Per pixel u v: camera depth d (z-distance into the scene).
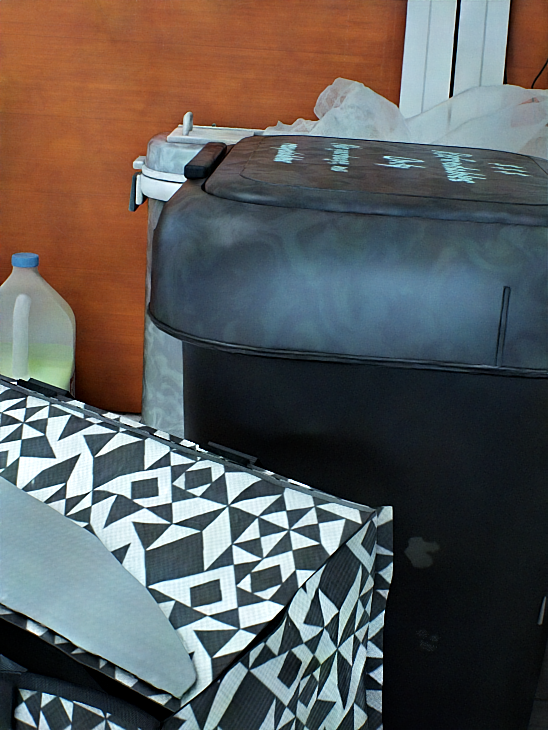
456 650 0.834
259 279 0.734
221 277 0.741
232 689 0.582
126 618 0.618
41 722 0.602
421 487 0.794
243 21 1.925
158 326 0.789
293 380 0.774
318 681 0.640
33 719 0.605
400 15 1.906
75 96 1.978
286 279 0.732
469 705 0.849
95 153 2.002
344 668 0.665
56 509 0.719
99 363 2.108
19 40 1.957
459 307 0.730
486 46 1.883
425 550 0.809
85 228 2.040
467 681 0.842
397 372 0.767
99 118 1.985
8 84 1.979
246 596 0.627
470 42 1.884
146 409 1.894
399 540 0.808
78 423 0.781
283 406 0.781
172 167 1.750
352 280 0.729
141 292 2.066
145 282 1.861
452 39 1.885
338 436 0.785
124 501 0.705
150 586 0.646
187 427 0.829
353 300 0.733
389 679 0.846
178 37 1.939
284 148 0.923
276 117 1.965
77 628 0.619
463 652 0.834
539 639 0.852
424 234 0.731
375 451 0.787
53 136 1.999
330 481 0.797
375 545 0.670
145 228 2.033
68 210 2.033
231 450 0.734
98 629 0.616
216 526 0.675
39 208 2.036
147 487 0.713
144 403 1.900
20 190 2.029
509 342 0.734
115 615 0.622
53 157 2.009
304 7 1.912
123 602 0.629
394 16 1.907
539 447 0.780
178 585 0.643
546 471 0.789
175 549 0.668
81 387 2.123
